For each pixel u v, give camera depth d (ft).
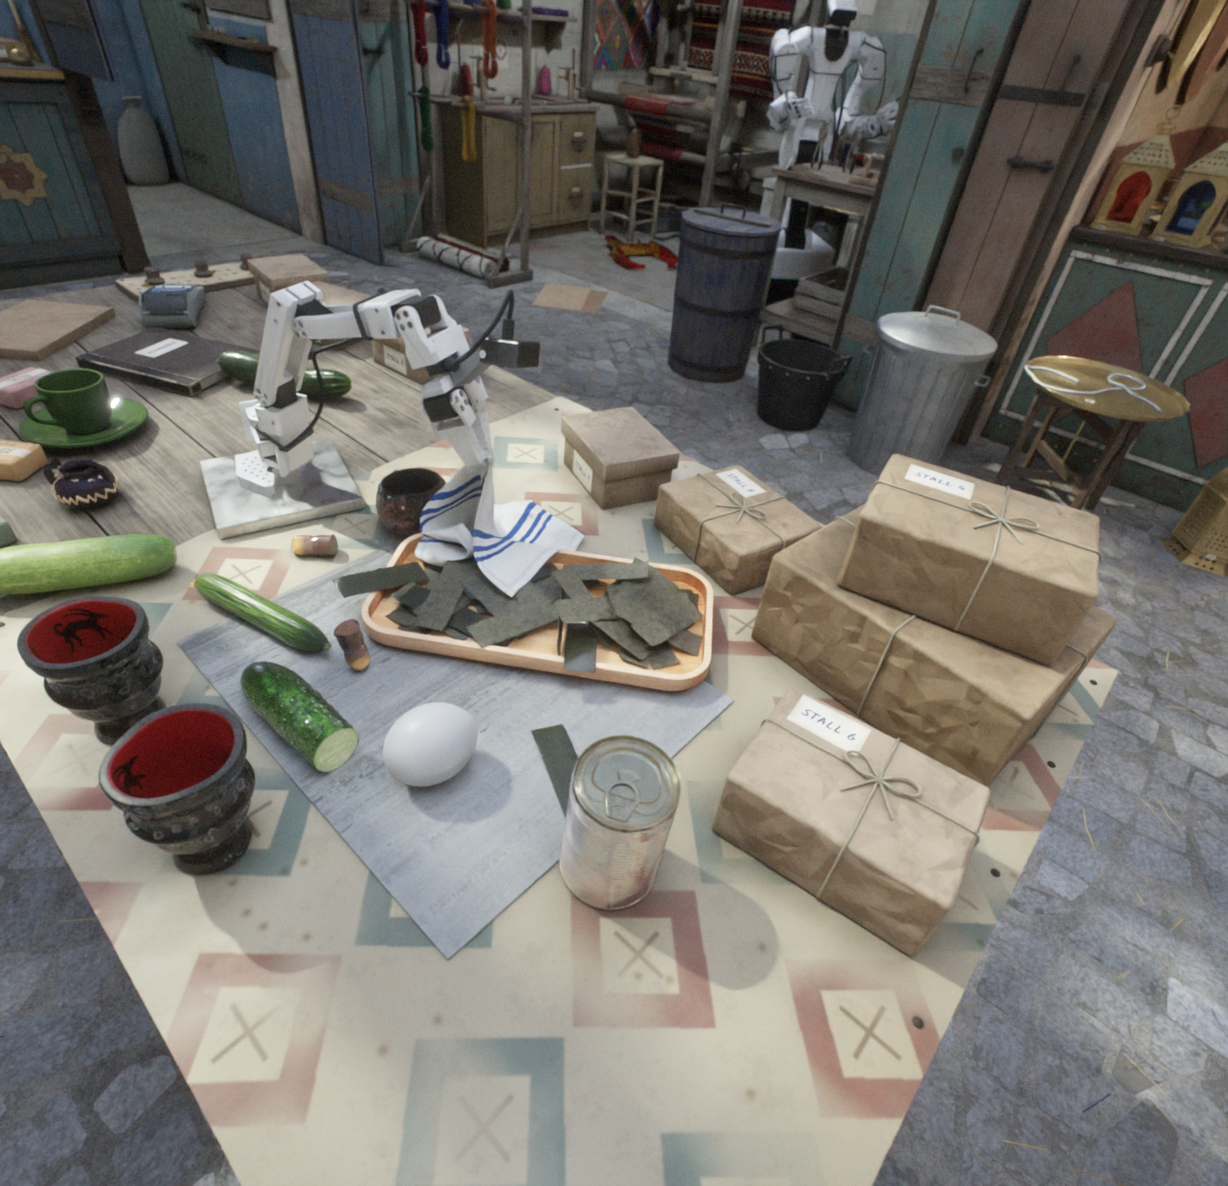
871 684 2.167
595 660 2.238
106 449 3.147
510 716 2.149
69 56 10.281
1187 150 11.362
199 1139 3.372
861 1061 1.506
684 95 16.373
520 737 2.091
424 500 2.671
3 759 4.849
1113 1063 3.939
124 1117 3.415
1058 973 4.289
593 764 1.603
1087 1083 3.848
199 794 1.479
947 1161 3.533
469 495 2.650
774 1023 1.550
